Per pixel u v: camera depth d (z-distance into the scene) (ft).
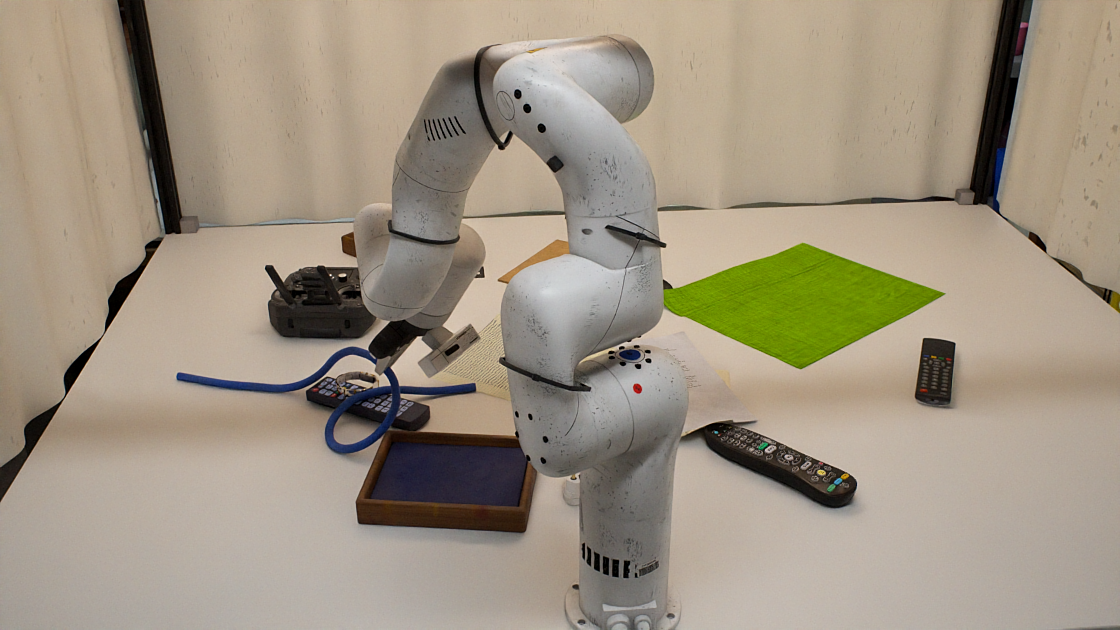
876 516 4.298
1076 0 6.276
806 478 4.391
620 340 3.213
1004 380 5.250
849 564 4.039
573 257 3.164
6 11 4.835
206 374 5.326
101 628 3.749
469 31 6.652
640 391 3.268
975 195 7.327
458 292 4.219
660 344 5.585
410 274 3.777
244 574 3.999
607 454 3.249
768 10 6.821
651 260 3.192
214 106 6.715
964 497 4.408
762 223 7.073
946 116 7.247
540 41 3.578
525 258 6.578
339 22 6.575
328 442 4.730
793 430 4.858
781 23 6.867
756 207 7.717
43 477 4.553
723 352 5.510
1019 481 4.506
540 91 2.999
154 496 4.431
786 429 4.866
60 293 5.323
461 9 6.585
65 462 4.651
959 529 4.223
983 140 7.171
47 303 5.070
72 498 4.421
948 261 6.519
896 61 7.052
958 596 3.881
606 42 3.276
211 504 4.381
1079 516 4.294
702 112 7.036
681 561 4.057
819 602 3.855
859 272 6.370
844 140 7.227
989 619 3.776
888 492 4.440
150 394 5.156
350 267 5.997
